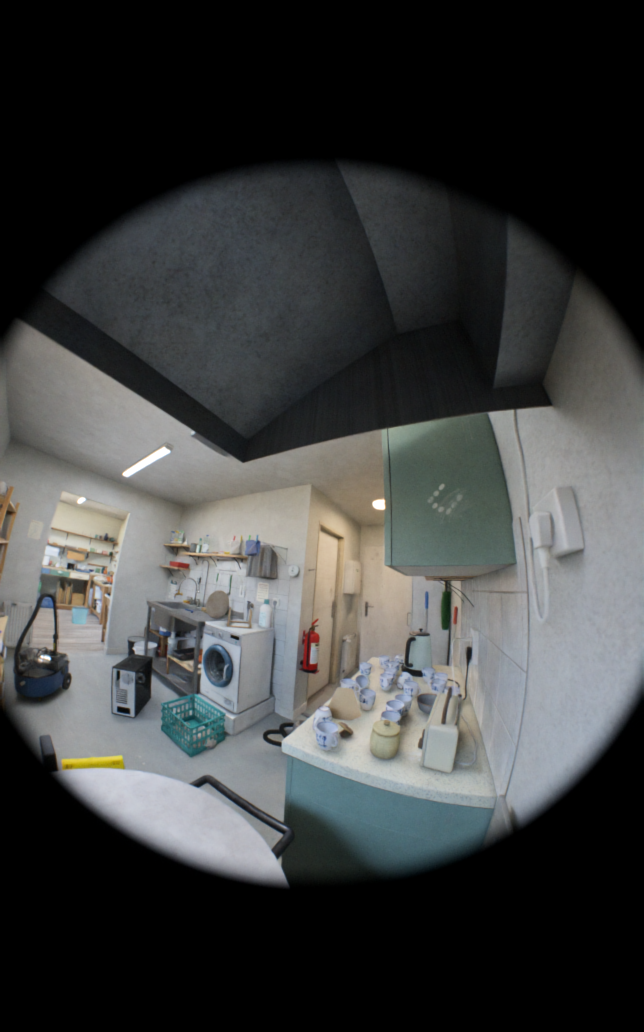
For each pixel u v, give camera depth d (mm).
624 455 113
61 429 1436
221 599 2233
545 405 218
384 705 728
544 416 241
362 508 3094
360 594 3677
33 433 1420
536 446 282
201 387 339
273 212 162
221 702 1603
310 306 287
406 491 553
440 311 306
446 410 285
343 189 149
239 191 130
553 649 230
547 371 204
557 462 229
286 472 2231
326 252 222
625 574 118
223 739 1356
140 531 2951
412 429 590
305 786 432
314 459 1957
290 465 2089
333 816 372
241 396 384
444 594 1728
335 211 174
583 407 156
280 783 1009
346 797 383
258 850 203
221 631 1793
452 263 223
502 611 474
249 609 2306
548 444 245
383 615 3388
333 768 423
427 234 192
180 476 2433
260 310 271
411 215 171
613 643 121
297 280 248
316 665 1962
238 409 404
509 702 342
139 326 221
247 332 293
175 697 1813
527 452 318
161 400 296
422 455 557
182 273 191
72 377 950
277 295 259
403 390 327
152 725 1300
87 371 937
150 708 1513
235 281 225
